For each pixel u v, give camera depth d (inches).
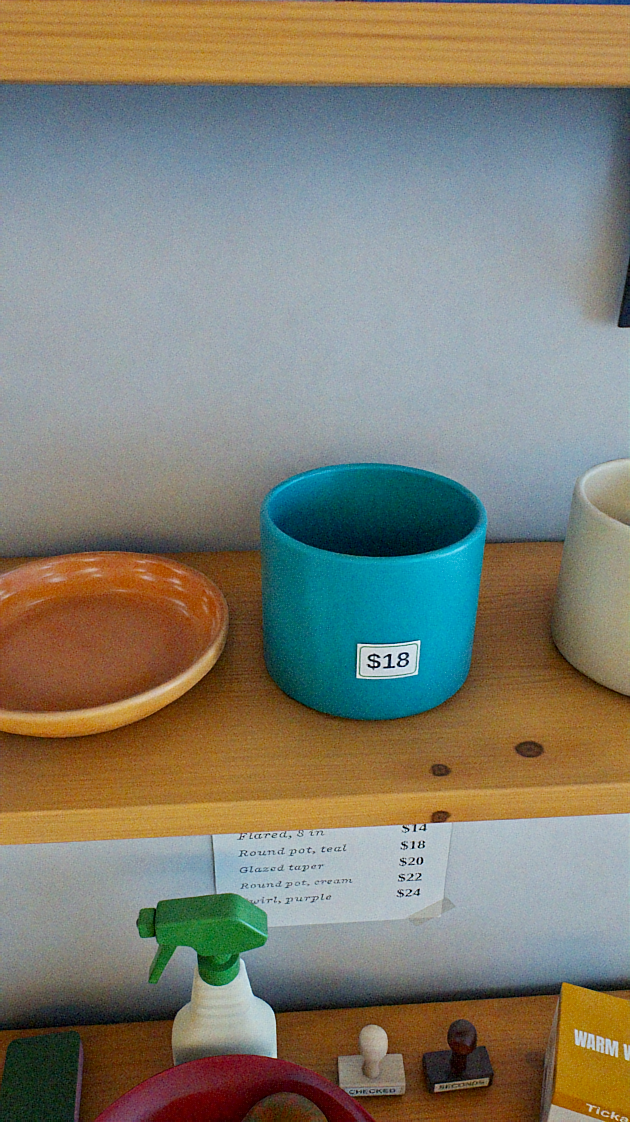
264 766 15.58
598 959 33.59
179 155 18.56
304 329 20.61
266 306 20.28
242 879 29.82
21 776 15.32
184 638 18.66
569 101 18.60
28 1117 28.20
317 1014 32.71
